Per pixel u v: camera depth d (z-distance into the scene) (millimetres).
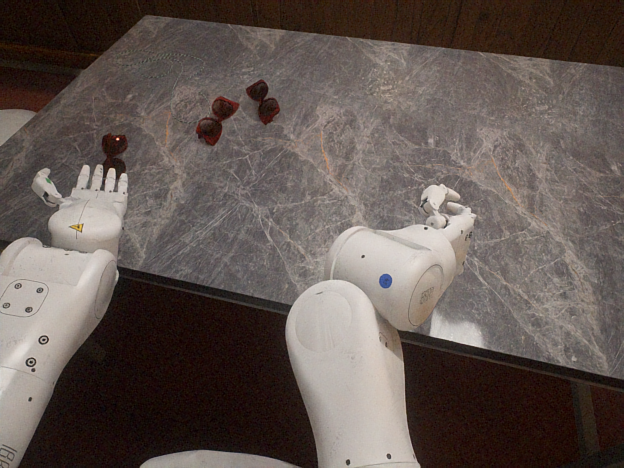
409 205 752
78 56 2096
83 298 405
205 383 1261
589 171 801
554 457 1123
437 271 373
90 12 2123
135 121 921
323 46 1118
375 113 927
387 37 1859
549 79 1003
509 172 803
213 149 857
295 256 684
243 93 983
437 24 1766
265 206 755
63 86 2298
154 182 798
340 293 356
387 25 1819
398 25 1807
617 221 722
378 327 367
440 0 1691
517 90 976
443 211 742
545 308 619
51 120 927
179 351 1325
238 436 1166
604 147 845
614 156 827
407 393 1234
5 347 355
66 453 1145
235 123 911
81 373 1285
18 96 2243
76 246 466
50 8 2145
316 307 359
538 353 575
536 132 878
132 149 861
